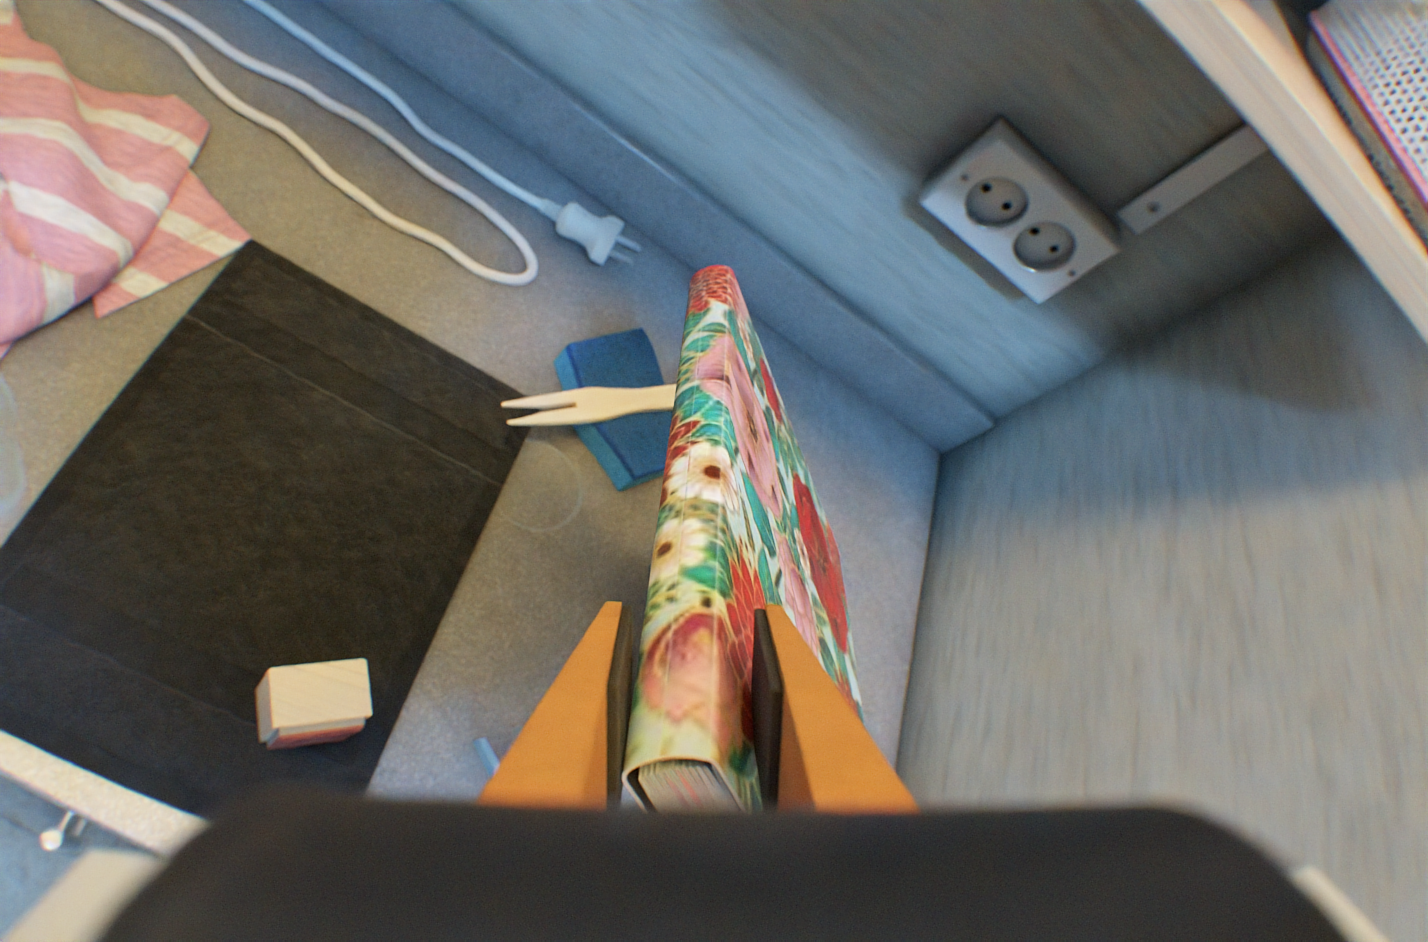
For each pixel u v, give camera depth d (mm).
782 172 585
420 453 467
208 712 360
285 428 432
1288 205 488
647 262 637
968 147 519
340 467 440
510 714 439
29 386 374
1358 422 408
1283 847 328
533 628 466
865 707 571
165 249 436
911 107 521
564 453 525
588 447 533
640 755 133
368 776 385
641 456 522
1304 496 415
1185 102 464
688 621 155
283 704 334
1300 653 372
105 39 466
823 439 661
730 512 190
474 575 460
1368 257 283
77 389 386
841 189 582
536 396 531
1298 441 436
